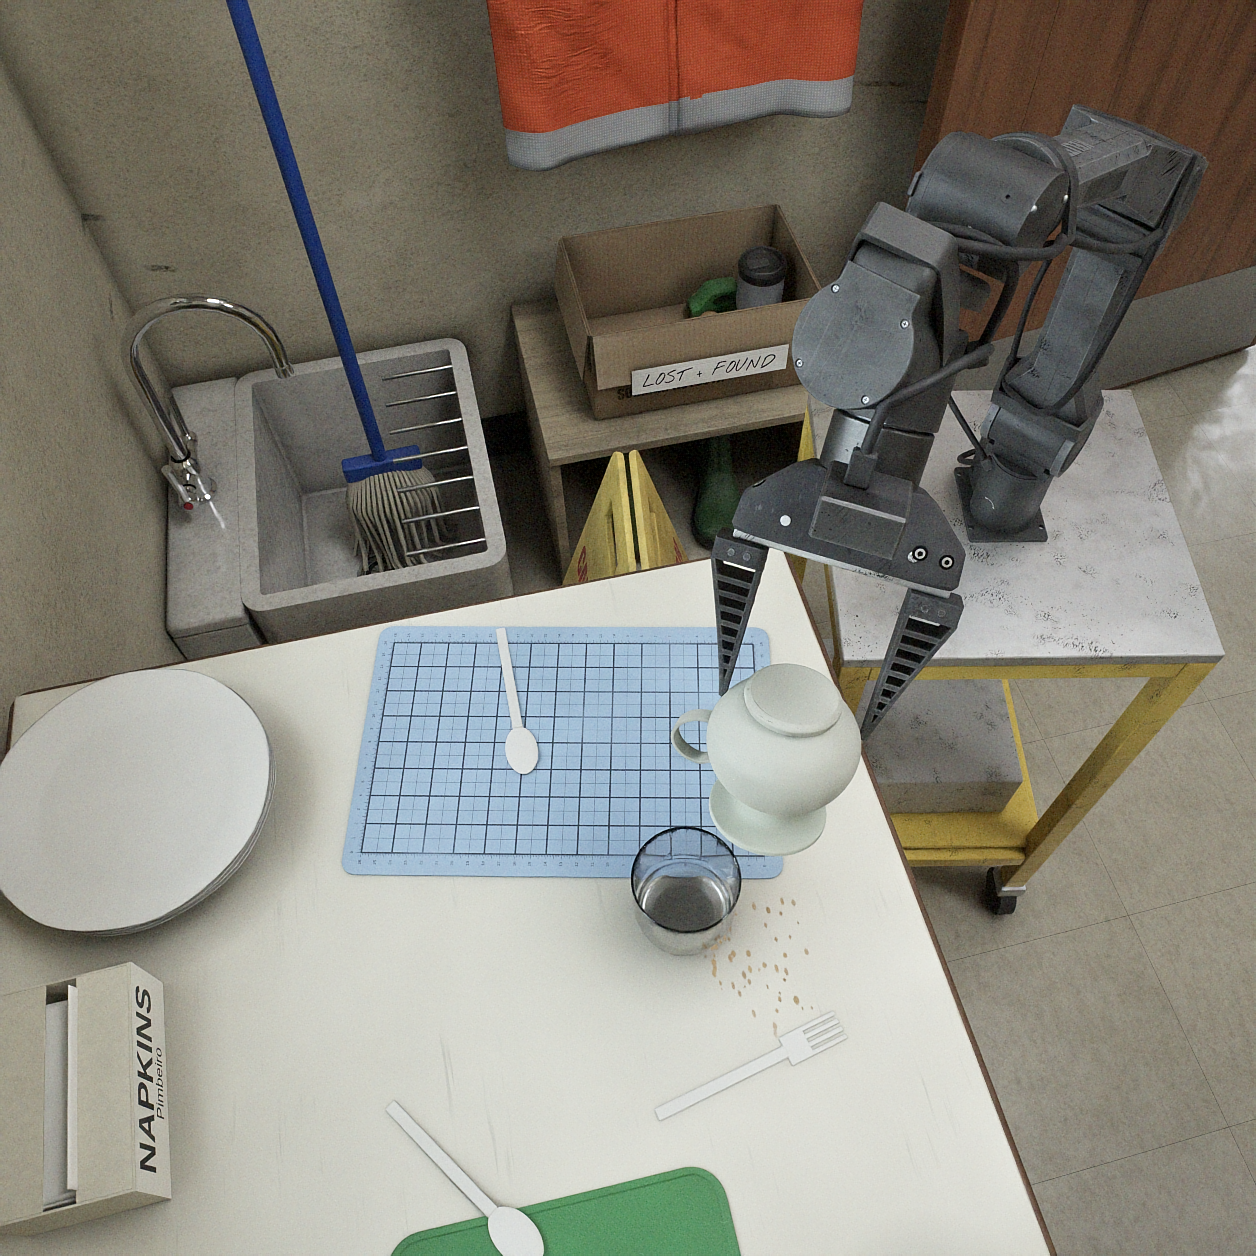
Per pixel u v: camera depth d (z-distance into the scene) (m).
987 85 1.412
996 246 0.469
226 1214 0.726
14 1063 0.724
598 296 1.727
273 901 0.847
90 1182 0.683
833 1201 0.725
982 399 1.146
